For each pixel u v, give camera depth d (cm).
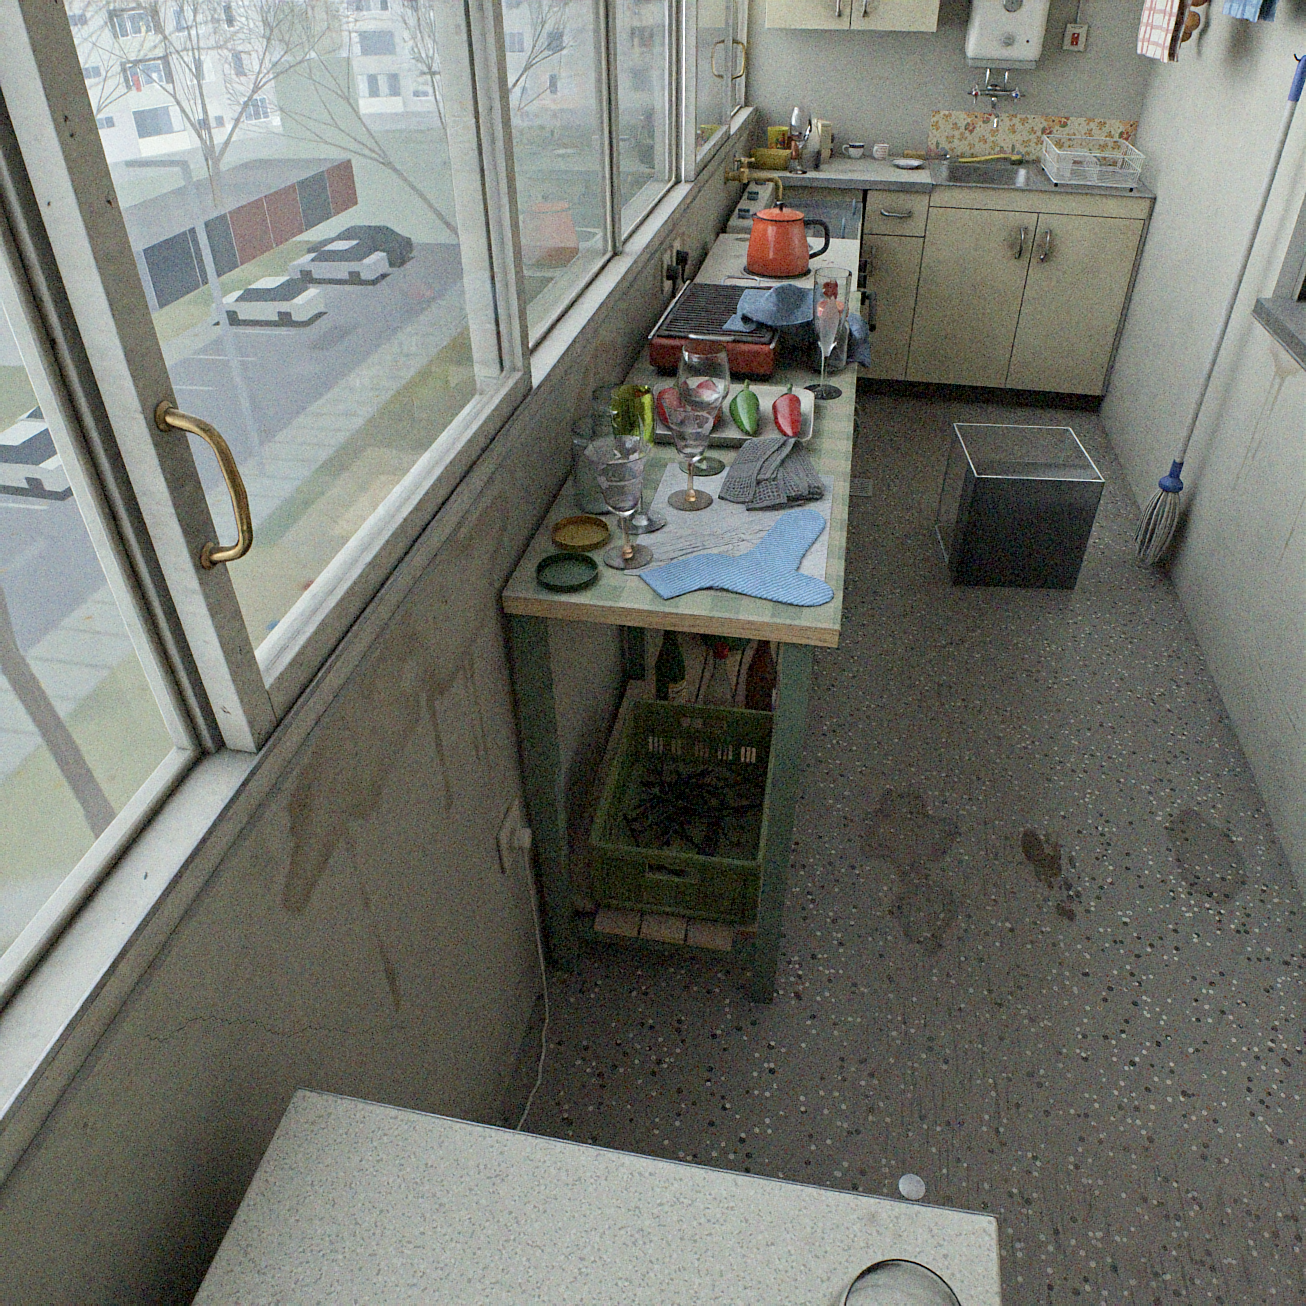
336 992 95.5
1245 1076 162.4
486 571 126.8
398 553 103.2
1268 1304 133.3
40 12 49.0
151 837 73.0
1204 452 272.3
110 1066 62.4
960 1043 169.3
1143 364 335.7
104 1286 63.0
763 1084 163.9
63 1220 58.6
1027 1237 142.7
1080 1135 155.3
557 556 136.1
